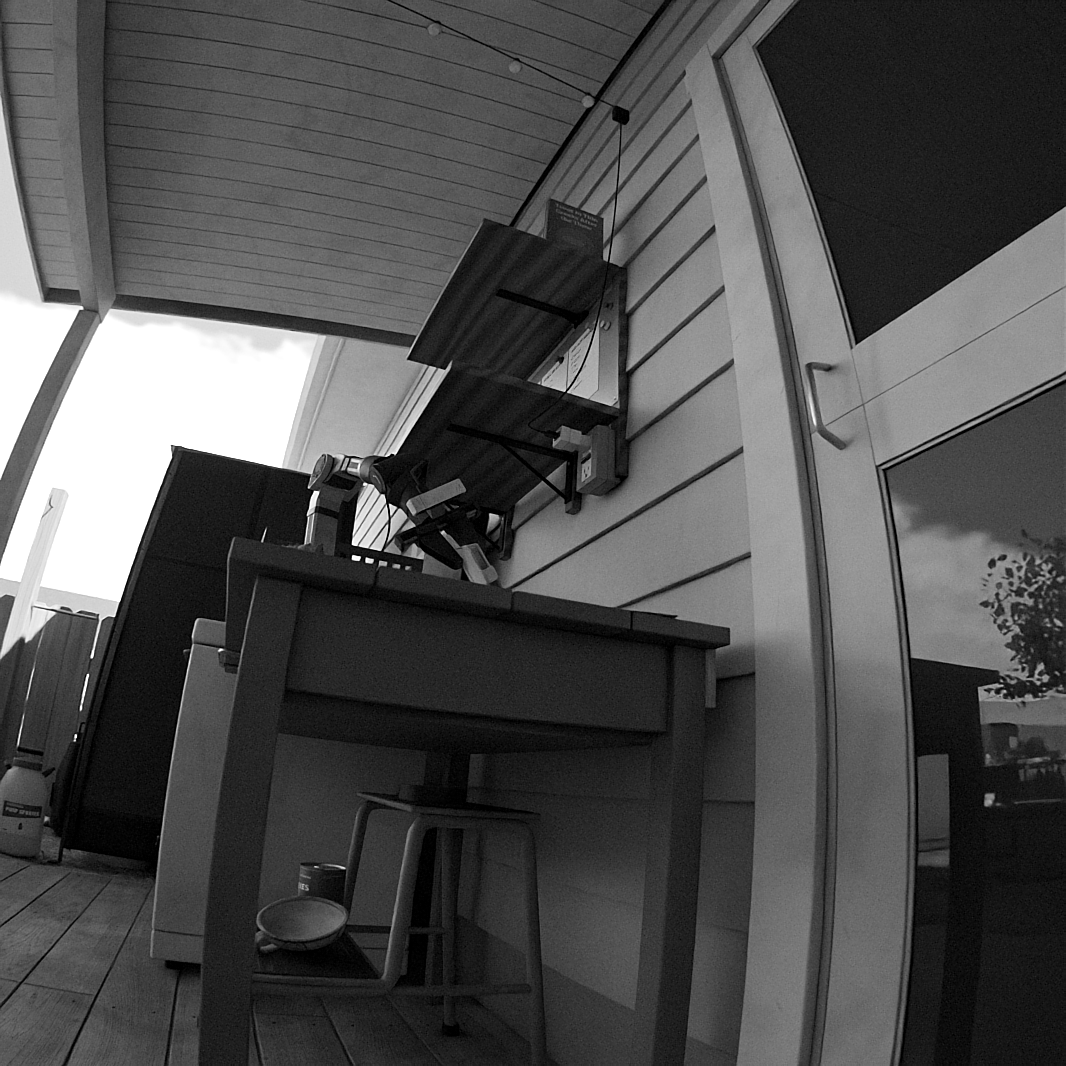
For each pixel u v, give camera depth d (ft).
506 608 2.225
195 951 3.802
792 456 2.519
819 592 2.323
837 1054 1.590
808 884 1.908
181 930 3.821
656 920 2.193
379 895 4.468
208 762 4.329
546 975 3.452
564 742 2.736
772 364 2.741
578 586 4.159
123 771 7.071
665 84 4.645
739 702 2.613
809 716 2.135
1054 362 1.578
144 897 5.658
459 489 3.470
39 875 5.413
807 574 2.320
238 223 7.480
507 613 2.282
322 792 4.584
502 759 4.584
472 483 5.046
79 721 9.708
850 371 2.378
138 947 4.057
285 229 7.702
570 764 3.700
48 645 9.873
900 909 1.628
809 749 2.093
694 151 4.001
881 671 1.975
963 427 1.877
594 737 2.460
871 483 2.190
